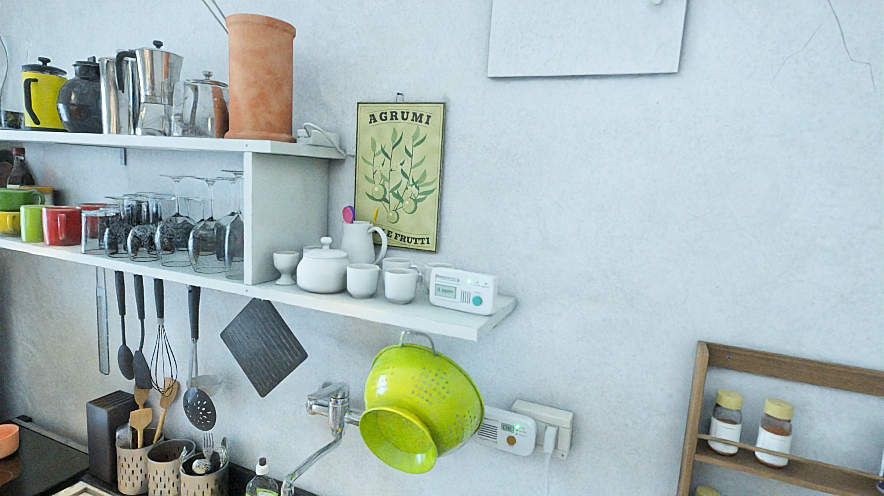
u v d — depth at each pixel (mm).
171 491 1312
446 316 825
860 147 746
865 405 781
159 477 1299
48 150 1552
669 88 840
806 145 772
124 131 1166
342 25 1081
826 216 772
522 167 958
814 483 756
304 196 1067
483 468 1065
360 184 1098
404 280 867
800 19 757
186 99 1042
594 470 968
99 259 1128
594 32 867
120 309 1282
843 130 752
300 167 1044
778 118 783
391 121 1049
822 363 788
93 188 1486
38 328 1688
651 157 862
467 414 876
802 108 769
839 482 763
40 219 1262
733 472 868
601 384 942
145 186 1395
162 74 1101
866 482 768
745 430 853
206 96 1045
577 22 876
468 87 983
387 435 915
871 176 744
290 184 1022
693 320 865
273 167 971
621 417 934
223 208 1286
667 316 881
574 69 887
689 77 826
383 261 985
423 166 1031
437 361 887
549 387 985
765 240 808
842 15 737
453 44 985
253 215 937
